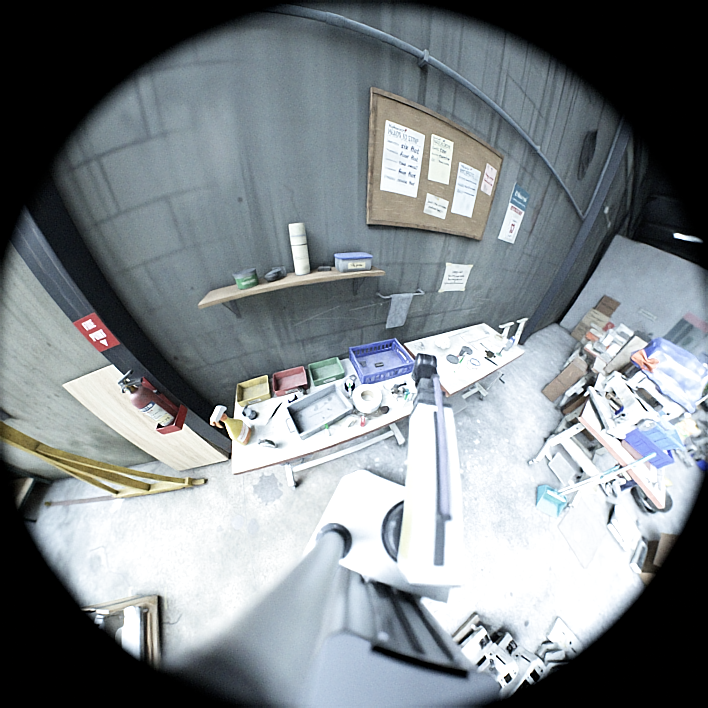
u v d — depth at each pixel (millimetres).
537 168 606
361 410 874
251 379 1017
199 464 1166
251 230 527
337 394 961
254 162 371
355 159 467
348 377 1043
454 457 301
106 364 506
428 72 242
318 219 595
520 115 359
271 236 573
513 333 2424
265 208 494
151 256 403
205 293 598
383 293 977
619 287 1930
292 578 81
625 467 444
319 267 707
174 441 928
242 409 865
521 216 871
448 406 391
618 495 674
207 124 230
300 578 84
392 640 91
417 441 342
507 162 567
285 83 219
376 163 488
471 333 1477
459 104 341
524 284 1541
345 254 675
